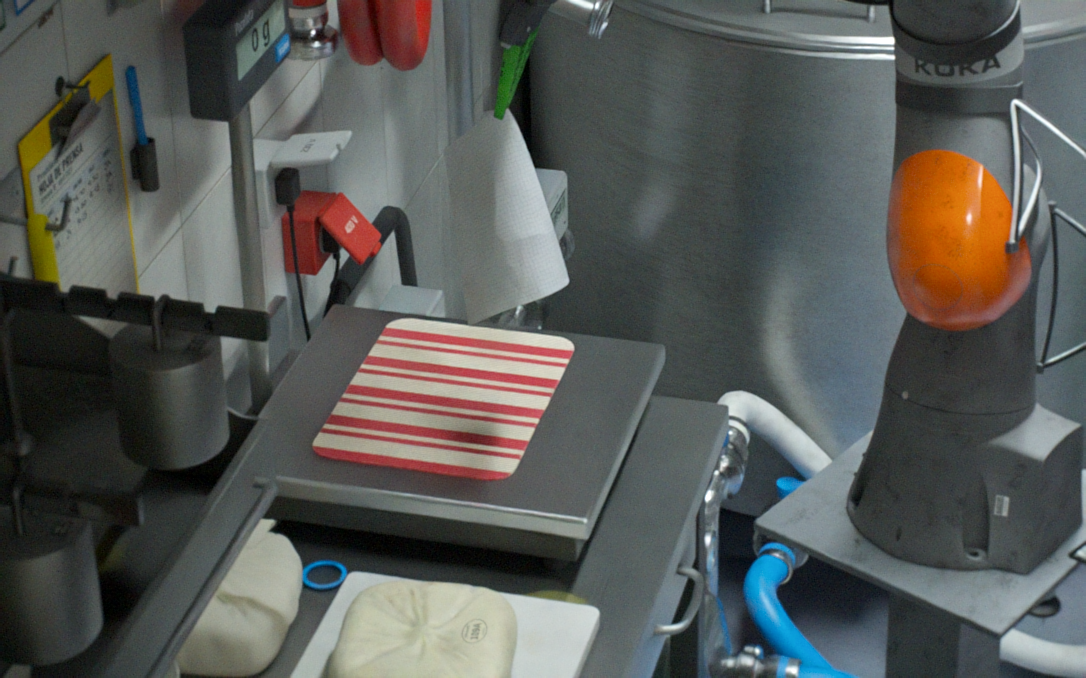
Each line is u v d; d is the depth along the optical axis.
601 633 2.877
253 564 2.847
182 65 3.038
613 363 3.215
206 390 2.097
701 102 3.926
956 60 2.644
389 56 3.298
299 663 2.806
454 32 3.757
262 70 2.994
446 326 3.296
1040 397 4.135
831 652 4.251
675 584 3.203
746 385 4.111
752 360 4.086
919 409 2.830
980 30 2.631
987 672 3.052
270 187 3.238
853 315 4.003
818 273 3.979
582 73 4.102
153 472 2.336
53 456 2.186
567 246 4.203
